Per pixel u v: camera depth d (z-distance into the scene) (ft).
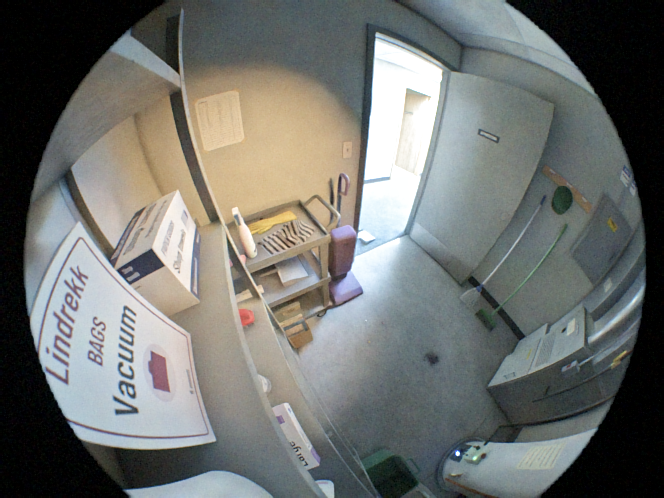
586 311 1.164
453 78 2.624
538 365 1.884
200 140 1.926
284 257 2.647
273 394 1.413
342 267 5.007
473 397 3.188
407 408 3.320
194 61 0.923
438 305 5.298
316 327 4.871
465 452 1.823
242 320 1.817
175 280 0.629
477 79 2.088
